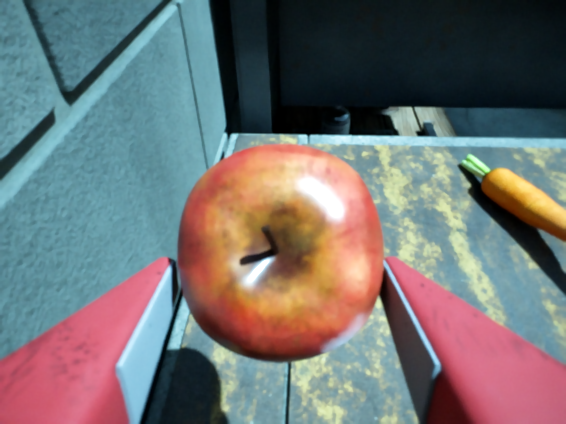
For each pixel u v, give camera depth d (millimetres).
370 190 414
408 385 104
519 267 335
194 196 118
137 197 265
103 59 220
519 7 466
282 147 120
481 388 79
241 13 445
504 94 536
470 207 392
